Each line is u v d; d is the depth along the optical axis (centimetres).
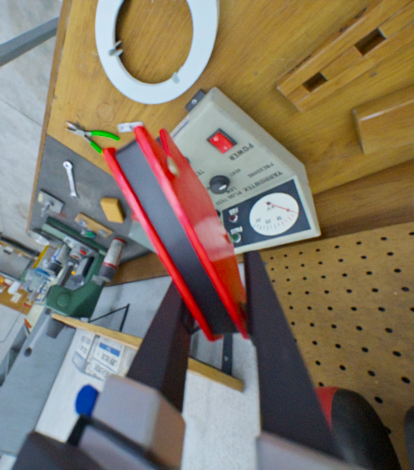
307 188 34.1
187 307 7.1
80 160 60.5
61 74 41.4
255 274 6.8
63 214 94.1
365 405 19.1
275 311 5.6
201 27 26.4
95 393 5.9
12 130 192.0
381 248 28.5
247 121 33.4
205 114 31.6
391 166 34.3
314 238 38.5
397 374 22.2
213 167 38.7
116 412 5.0
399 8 20.7
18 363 115.7
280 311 5.5
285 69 29.4
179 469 5.2
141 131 5.3
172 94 34.0
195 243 5.9
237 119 31.8
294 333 31.8
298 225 31.6
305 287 33.7
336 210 37.9
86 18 32.6
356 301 27.8
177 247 6.3
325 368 27.0
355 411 18.2
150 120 42.8
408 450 14.8
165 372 5.5
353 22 22.8
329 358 27.2
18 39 62.8
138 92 35.7
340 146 34.7
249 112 35.3
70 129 51.5
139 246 93.7
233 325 6.6
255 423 34.1
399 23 21.4
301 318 32.0
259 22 26.7
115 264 86.5
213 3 24.4
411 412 16.2
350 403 18.6
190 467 38.7
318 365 27.7
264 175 36.4
